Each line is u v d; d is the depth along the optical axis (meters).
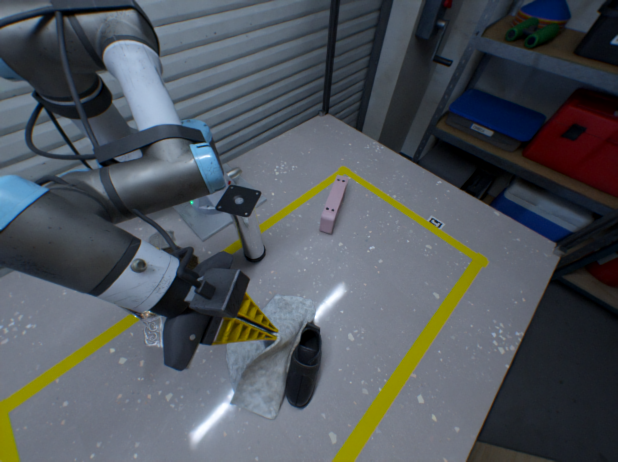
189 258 0.216
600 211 1.056
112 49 0.286
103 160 0.265
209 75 0.702
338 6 0.696
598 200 1.054
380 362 0.471
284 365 0.417
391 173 0.779
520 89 1.320
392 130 1.619
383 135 1.555
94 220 0.209
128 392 0.429
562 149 1.089
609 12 0.801
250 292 0.539
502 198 1.382
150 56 0.306
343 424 0.415
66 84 0.314
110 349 0.465
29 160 0.539
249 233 0.479
